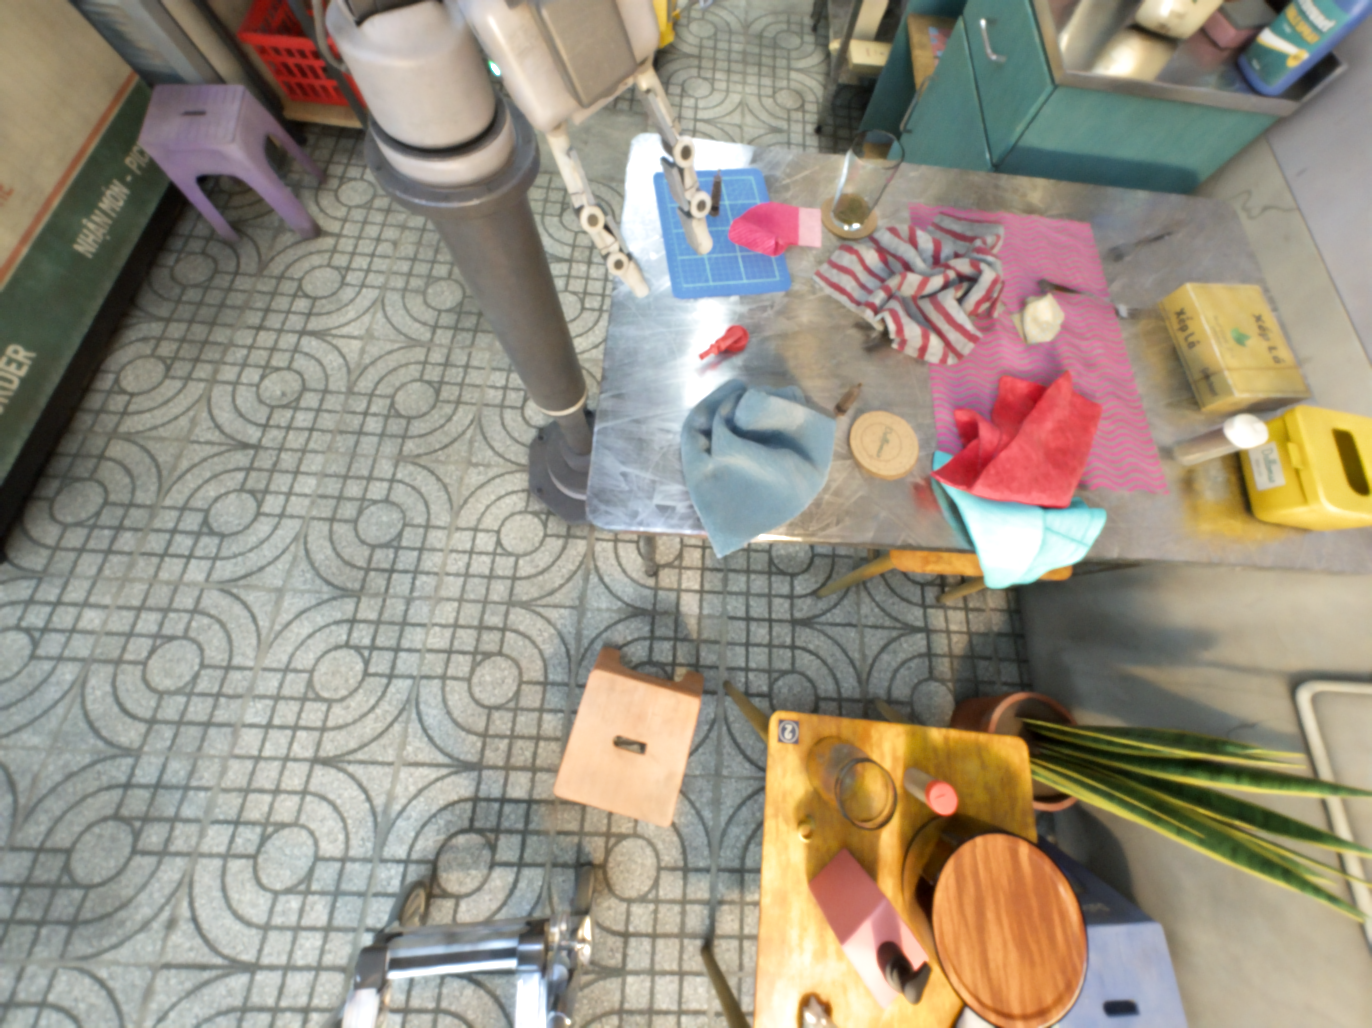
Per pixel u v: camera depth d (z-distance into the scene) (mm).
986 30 870
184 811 983
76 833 957
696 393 553
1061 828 1090
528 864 1004
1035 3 790
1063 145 824
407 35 326
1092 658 1045
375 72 336
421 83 345
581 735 840
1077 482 527
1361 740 638
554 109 206
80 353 1207
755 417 491
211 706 1045
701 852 1036
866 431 548
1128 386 608
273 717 1049
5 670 1034
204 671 1065
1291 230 754
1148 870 895
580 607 1176
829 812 641
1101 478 562
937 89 1089
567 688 1116
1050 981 527
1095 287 657
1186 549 543
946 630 1235
